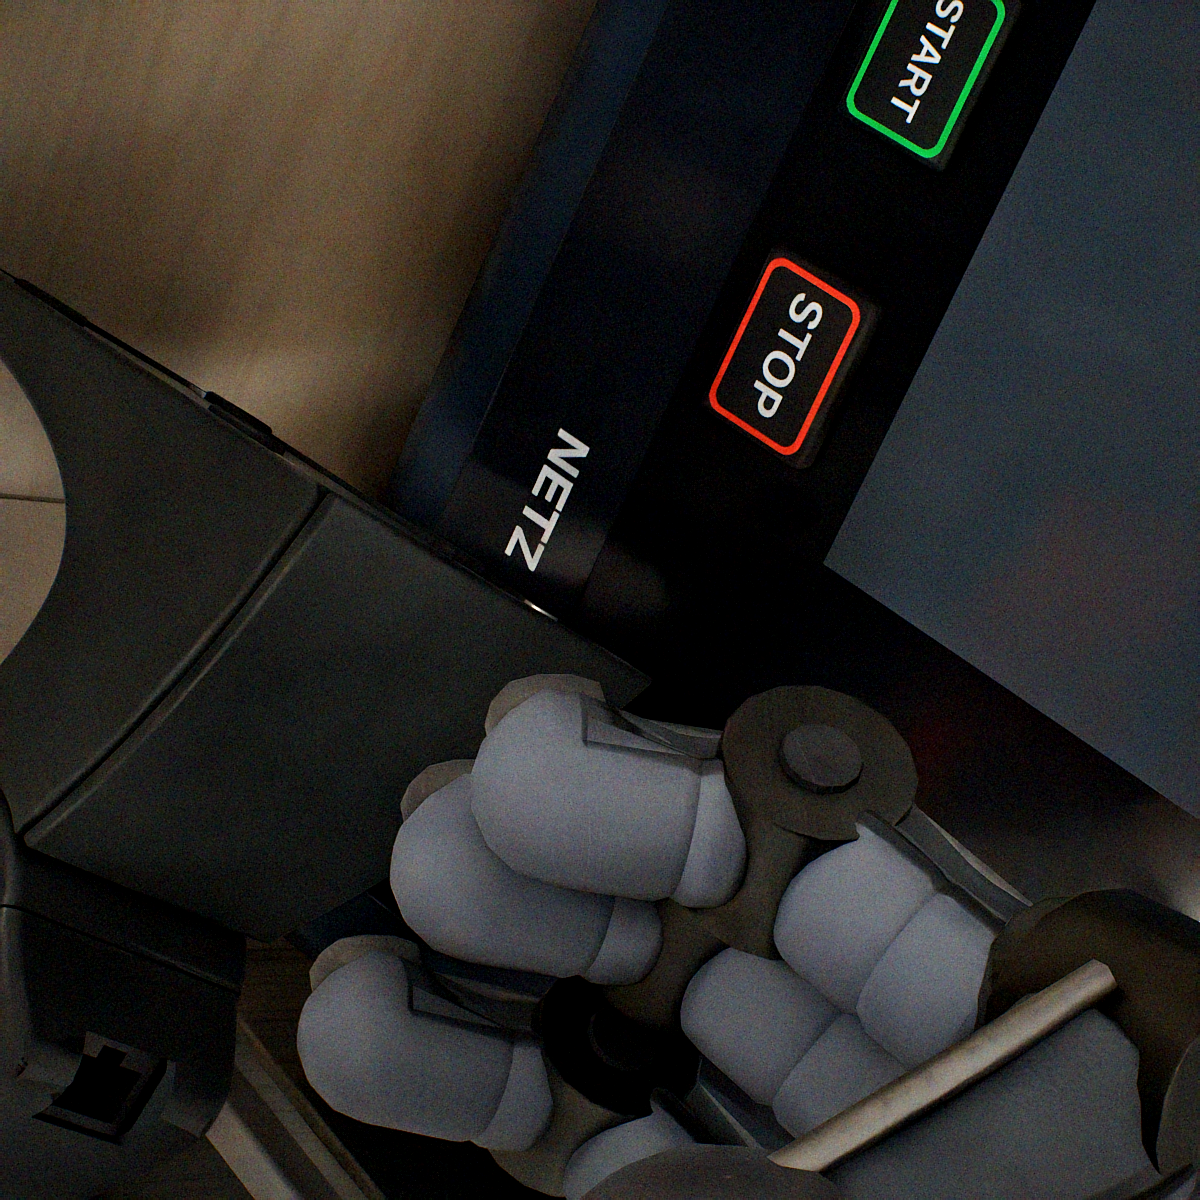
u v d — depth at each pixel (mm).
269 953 503
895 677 392
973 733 386
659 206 406
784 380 393
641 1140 201
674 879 183
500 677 354
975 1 373
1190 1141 151
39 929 347
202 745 340
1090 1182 150
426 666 346
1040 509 378
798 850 181
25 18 383
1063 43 371
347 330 443
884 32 381
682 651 409
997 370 380
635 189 408
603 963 197
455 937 194
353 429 454
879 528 391
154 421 343
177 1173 518
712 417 403
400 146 430
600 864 182
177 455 340
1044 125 373
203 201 415
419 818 196
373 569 332
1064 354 374
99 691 341
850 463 393
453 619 343
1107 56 368
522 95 437
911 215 385
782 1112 195
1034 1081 151
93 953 354
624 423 412
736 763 183
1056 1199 149
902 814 183
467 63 428
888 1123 149
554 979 427
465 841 193
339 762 352
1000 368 379
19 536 428
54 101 392
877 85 382
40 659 348
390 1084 199
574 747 182
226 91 407
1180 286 365
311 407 447
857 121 384
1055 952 159
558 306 417
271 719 341
